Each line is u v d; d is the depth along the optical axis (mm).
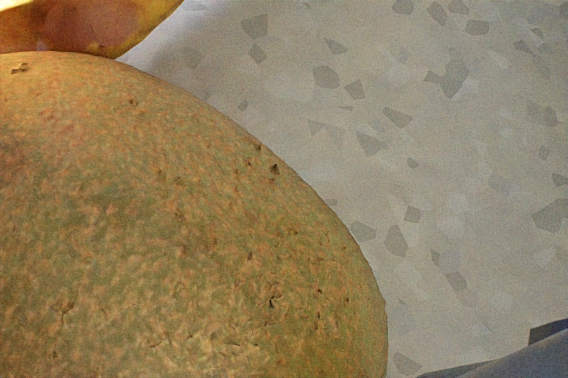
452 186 202
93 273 135
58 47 159
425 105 206
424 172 202
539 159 207
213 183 143
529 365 53
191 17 203
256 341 139
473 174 204
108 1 158
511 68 212
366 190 198
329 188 197
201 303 137
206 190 142
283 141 198
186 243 138
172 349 136
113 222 136
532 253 201
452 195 201
